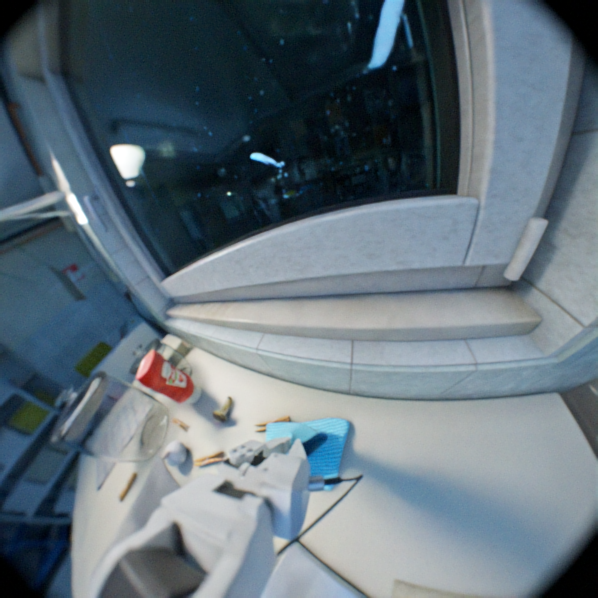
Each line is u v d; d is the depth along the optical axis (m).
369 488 0.092
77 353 0.664
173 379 0.236
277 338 0.215
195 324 0.355
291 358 0.182
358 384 0.167
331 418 0.177
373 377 0.141
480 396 0.095
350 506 0.082
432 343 0.115
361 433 0.151
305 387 0.244
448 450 0.081
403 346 0.131
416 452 0.100
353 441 0.146
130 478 0.112
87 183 0.182
